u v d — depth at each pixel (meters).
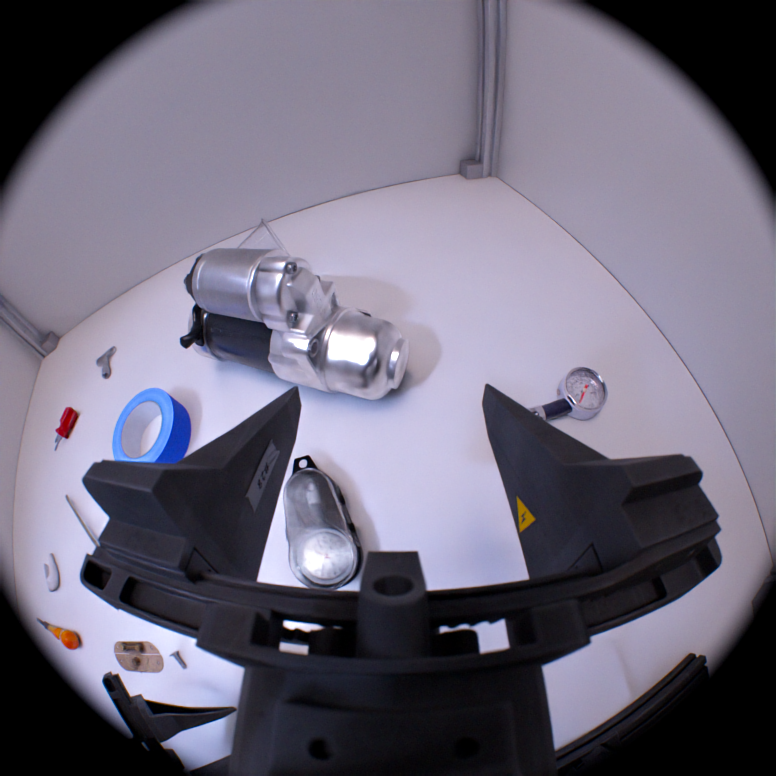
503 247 0.460
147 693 0.180
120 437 0.313
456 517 0.280
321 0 0.225
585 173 0.368
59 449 0.357
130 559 0.053
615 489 0.052
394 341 0.290
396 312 0.408
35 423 0.395
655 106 0.183
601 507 0.056
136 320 0.480
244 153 0.432
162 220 0.464
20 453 0.362
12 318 0.370
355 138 0.481
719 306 0.239
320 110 0.412
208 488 0.067
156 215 0.449
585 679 0.176
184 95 0.292
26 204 0.253
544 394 0.331
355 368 0.281
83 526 0.277
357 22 0.277
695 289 0.270
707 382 0.289
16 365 0.399
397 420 0.334
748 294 0.188
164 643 0.220
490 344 0.370
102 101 0.216
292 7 0.224
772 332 0.166
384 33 0.305
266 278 0.234
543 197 0.493
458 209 0.525
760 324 0.182
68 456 0.349
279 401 0.112
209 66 0.268
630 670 0.166
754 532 0.190
